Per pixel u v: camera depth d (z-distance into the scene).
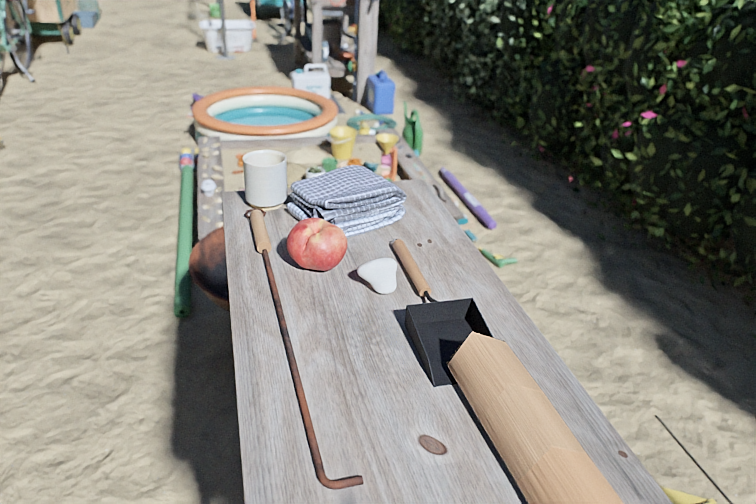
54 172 3.702
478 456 0.665
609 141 3.296
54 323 2.454
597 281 2.894
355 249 1.040
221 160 3.356
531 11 4.044
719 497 1.860
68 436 1.953
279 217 1.129
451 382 0.761
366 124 4.720
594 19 3.390
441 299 0.922
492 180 3.881
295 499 0.609
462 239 1.087
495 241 3.197
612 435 0.700
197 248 2.177
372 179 1.131
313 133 4.008
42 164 3.795
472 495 0.622
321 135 4.071
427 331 0.850
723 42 2.599
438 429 0.697
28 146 4.038
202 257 2.196
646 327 2.592
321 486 0.623
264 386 0.745
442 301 0.855
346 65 5.202
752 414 2.176
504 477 0.643
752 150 2.645
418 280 0.931
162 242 3.034
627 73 3.088
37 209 3.282
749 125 2.537
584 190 3.813
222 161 3.351
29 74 5.507
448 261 1.019
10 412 2.033
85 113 4.654
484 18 4.286
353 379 0.762
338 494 0.616
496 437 0.668
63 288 2.662
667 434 2.071
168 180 3.677
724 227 2.817
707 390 2.271
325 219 1.032
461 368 0.750
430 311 0.859
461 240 1.083
